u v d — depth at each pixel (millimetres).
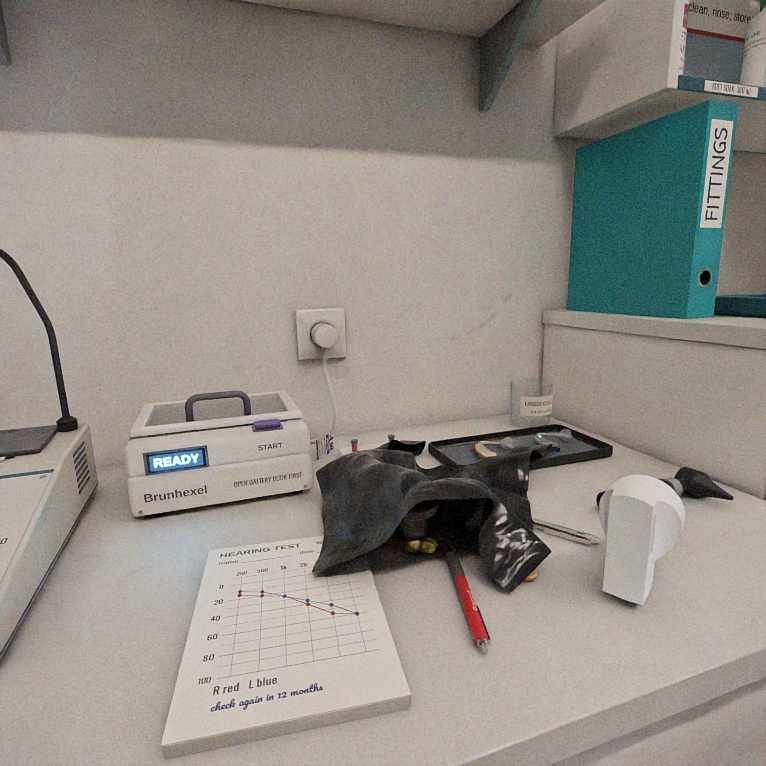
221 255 734
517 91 838
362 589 409
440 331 878
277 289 770
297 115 731
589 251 854
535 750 289
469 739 285
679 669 331
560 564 455
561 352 904
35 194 645
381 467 494
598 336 813
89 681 333
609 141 790
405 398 881
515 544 436
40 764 276
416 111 788
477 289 886
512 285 908
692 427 665
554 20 747
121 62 648
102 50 639
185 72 674
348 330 821
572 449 740
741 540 488
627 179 764
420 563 462
